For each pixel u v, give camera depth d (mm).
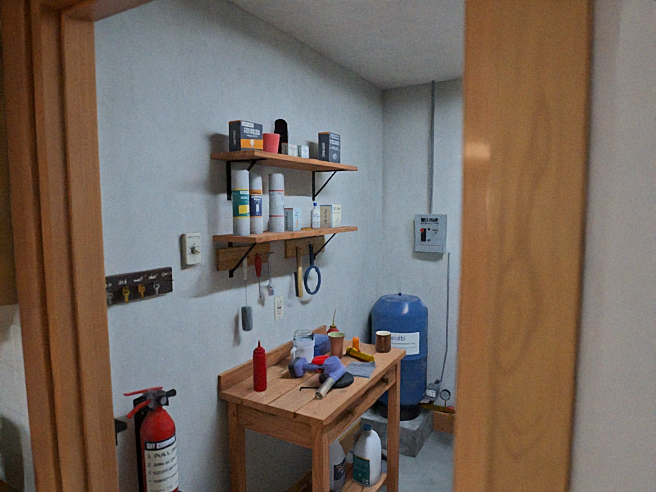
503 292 469
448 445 2963
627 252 425
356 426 2976
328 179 2338
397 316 2816
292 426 1683
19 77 897
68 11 893
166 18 1504
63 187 934
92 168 990
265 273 2058
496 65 453
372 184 3076
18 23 884
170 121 1542
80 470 990
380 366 2082
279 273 2155
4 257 963
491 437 488
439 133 2993
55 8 899
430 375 3171
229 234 1802
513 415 475
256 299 2007
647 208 414
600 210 434
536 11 431
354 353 2187
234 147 1685
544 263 447
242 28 1844
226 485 1878
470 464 520
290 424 1687
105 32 1312
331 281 2618
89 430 996
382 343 2221
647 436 429
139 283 1440
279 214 1885
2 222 956
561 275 441
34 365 964
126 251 1413
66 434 960
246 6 1816
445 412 2885
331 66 2509
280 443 2223
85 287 976
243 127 1673
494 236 469
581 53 415
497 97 456
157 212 1512
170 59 1528
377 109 3098
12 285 980
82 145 956
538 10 430
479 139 484
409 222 3151
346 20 1965
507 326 470
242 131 1670
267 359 2064
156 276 1498
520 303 462
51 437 963
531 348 460
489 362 483
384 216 3240
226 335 1843
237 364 1911
